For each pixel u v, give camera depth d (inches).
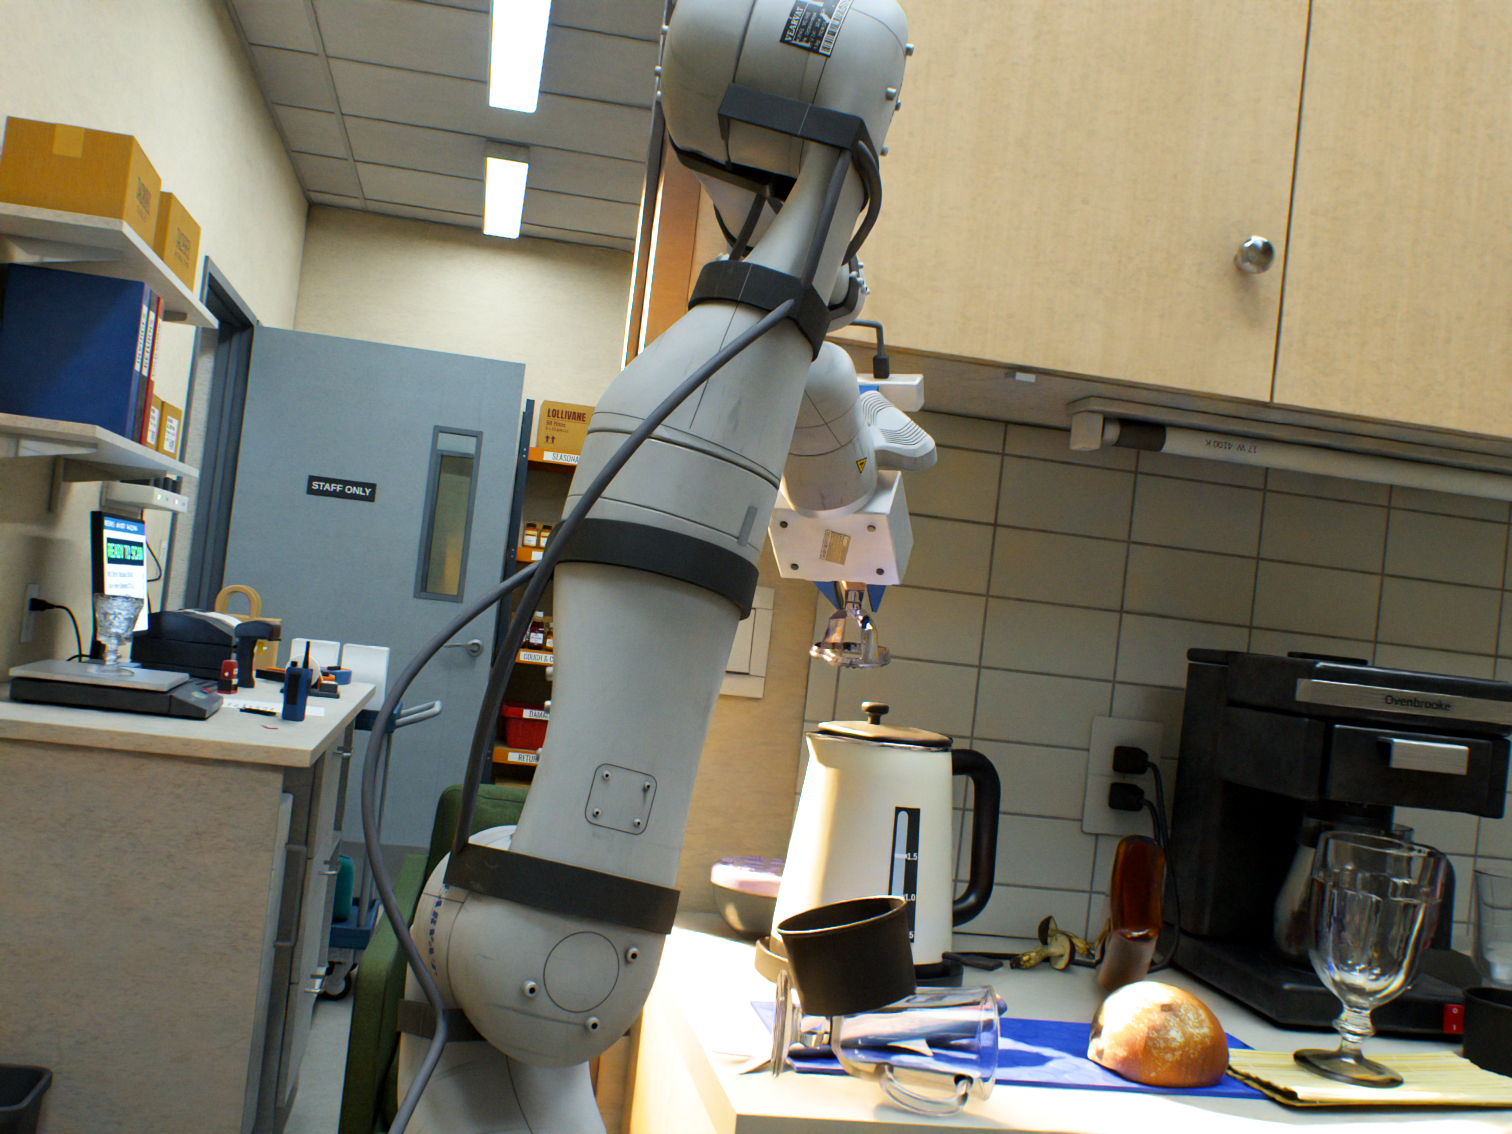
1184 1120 40.45
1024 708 63.87
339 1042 157.57
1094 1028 44.98
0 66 105.02
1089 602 64.42
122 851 100.52
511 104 194.96
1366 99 53.78
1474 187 54.46
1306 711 52.68
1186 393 53.10
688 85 27.61
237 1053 101.58
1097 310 51.96
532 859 25.05
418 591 227.85
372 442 226.79
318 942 142.31
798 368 27.37
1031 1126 38.51
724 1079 39.58
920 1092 40.38
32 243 107.05
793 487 44.51
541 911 25.00
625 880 25.51
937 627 63.28
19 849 99.42
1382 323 53.76
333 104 211.69
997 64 51.47
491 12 164.75
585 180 236.93
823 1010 39.09
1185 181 52.57
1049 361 51.64
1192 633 65.19
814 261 26.52
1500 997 51.84
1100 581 64.51
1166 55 52.51
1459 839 67.21
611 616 25.84
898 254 50.80
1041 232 51.66
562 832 25.23
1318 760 52.62
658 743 25.96
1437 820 67.04
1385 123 53.89
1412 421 53.91
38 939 99.54
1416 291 54.01
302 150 237.71
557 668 26.01
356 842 225.74
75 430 100.78
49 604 127.92
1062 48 51.87
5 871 99.25
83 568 144.62
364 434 226.57
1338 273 53.50
